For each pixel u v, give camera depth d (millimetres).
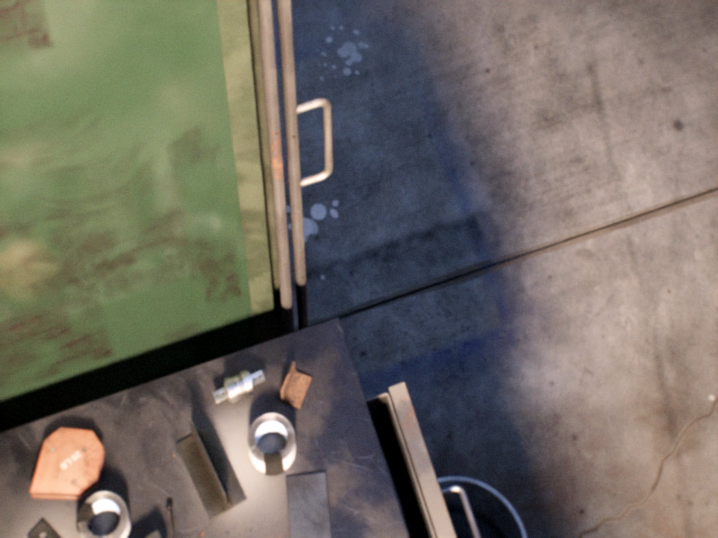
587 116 3175
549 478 2834
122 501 1880
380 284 3009
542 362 2935
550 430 2875
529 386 2914
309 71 3227
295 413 1958
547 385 2914
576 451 2857
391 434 2073
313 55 3244
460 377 2922
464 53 3245
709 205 3083
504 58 3239
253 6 1638
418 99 3196
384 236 3055
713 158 3130
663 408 2893
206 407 1962
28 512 1904
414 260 3032
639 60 3235
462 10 3293
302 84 3213
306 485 1913
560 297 2995
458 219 3071
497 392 2908
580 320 2973
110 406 1964
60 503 1908
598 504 2812
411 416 2008
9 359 1938
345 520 1897
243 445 1940
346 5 3300
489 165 3126
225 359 1991
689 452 2855
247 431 1948
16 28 1487
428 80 3216
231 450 1937
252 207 1860
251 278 1985
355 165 3127
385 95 3200
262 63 1654
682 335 2959
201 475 1919
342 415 1957
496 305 2988
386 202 3089
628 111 3180
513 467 2843
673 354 2942
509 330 2964
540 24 3276
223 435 1946
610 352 2944
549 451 2857
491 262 3028
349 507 1904
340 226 3065
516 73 3222
